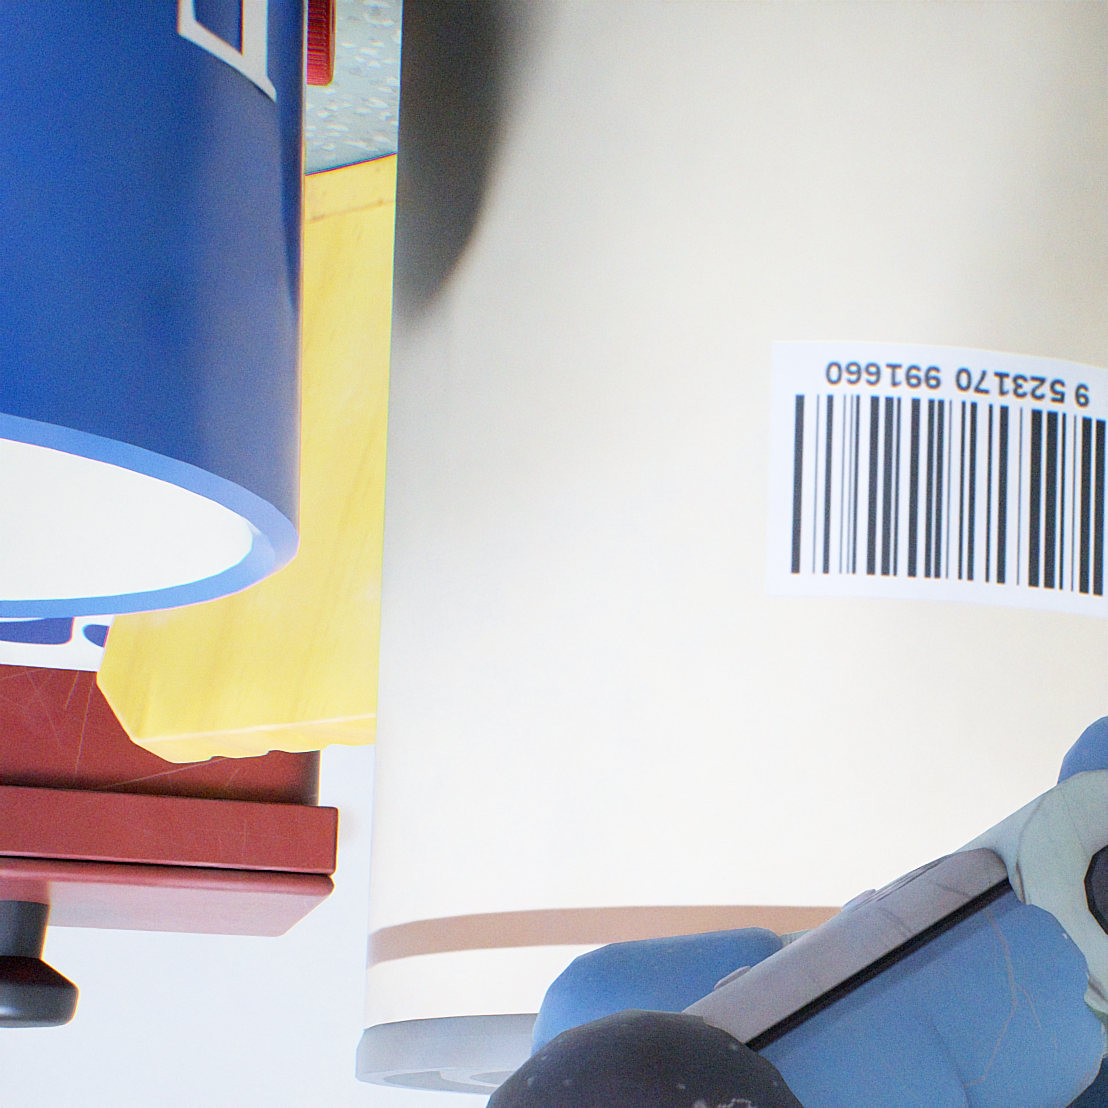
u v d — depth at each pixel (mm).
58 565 280
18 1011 505
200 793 489
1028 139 267
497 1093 137
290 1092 662
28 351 216
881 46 264
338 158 414
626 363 266
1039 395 265
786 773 258
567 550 267
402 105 302
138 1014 656
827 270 262
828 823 257
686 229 265
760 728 258
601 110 270
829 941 140
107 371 221
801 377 261
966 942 141
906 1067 137
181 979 659
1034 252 266
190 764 489
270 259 241
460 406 279
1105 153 270
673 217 266
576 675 265
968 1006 140
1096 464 267
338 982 667
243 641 392
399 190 301
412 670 283
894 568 260
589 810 263
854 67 264
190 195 230
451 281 282
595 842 262
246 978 662
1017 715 261
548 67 274
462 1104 671
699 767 259
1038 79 267
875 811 257
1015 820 147
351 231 413
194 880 485
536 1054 137
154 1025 657
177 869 485
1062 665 263
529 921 265
